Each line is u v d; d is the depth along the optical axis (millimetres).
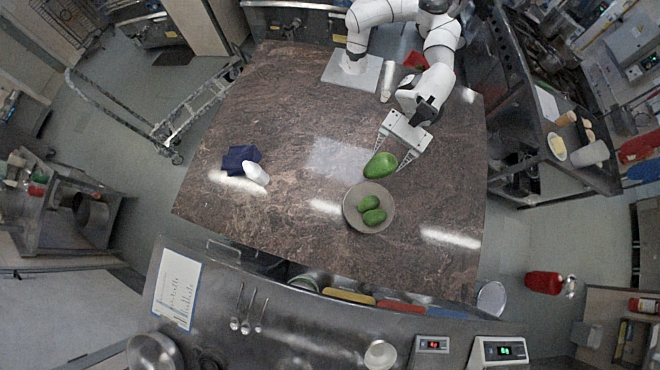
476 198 842
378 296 1168
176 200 816
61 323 436
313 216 812
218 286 620
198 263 634
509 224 1559
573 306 1320
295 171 858
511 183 1413
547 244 1507
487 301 1121
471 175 871
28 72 1621
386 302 948
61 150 1708
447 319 605
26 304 339
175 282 611
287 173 855
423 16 517
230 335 578
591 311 1173
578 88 880
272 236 788
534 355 1218
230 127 911
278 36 1737
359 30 672
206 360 510
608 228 1545
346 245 785
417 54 1810
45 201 679
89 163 1652
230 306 605
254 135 900
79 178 1395
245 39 2049
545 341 1247
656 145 377
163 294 597
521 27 1013
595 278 1384
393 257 775
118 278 1095
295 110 936
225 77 1720
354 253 778
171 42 1887
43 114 1699
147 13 1401
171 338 557
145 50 2073
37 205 654
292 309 611
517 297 1385
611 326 872
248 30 2025
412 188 848
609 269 1399
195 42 1763
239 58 1633
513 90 1077
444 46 473
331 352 575
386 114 940
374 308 617
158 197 1567
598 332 974
